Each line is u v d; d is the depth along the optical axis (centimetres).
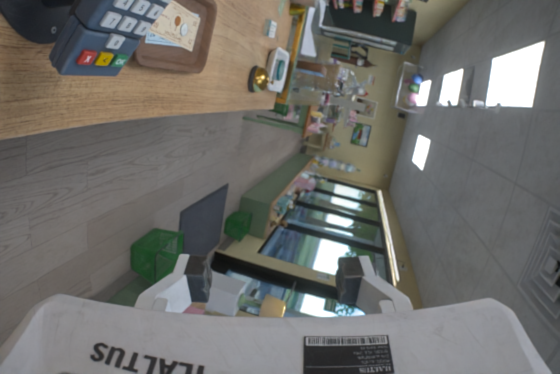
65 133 137.4
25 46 25.3
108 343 9.6
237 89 91.3
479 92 344.4
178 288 14.3
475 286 248.4
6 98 25.0
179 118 249.0
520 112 228.8
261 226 478.0
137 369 8.9
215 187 365.9
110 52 25.8
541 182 180.2
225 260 416.1
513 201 219.7
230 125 361.3
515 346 9.0
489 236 251.3
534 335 141.5
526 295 163.1
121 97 45.2
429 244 429.5
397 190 802.1
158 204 250.7
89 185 165.7
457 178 379.9
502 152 258.9
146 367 9.0
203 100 72.9
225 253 419.2
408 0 419.8
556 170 163.2
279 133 615.9
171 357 9.6
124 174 197.5
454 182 388.4
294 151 842.0
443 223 393.8
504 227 225.7
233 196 439.5
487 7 325.4
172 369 9.1
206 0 55.6
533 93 206.3
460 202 350.6
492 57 305.9
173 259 259.0
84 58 22.8
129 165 200.6
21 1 22.8
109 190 185.5
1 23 22.3
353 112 593.8
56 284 147.2
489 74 313.9
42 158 125.4
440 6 480.0
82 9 20.5
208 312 300.3
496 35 294.7
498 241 230.3
